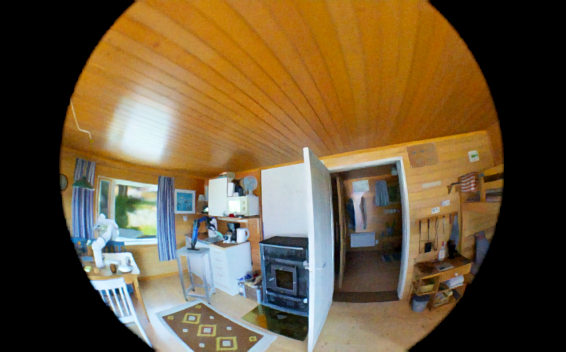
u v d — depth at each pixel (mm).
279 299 1603
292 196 2294
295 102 922
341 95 839
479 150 932
